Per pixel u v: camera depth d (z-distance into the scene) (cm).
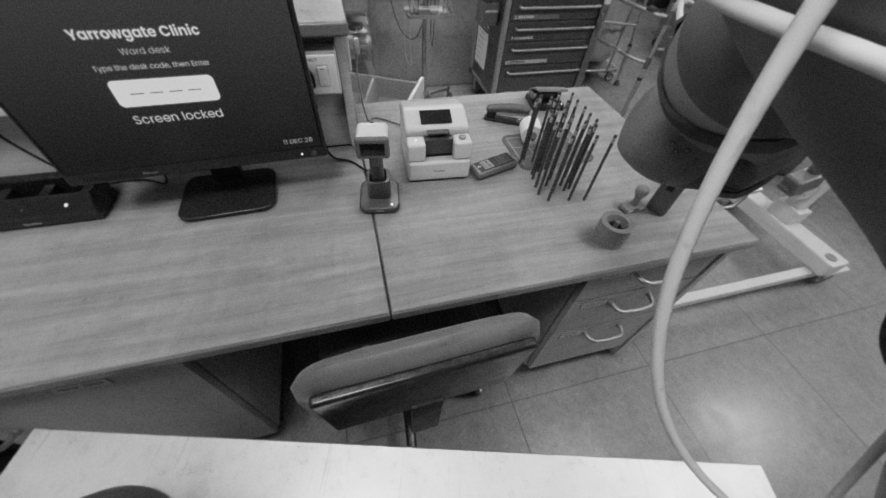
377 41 250.5
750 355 143.6
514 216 84.4
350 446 53.1
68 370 56.0
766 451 120.4
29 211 72.1
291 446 52.7
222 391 78.9
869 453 20.5
